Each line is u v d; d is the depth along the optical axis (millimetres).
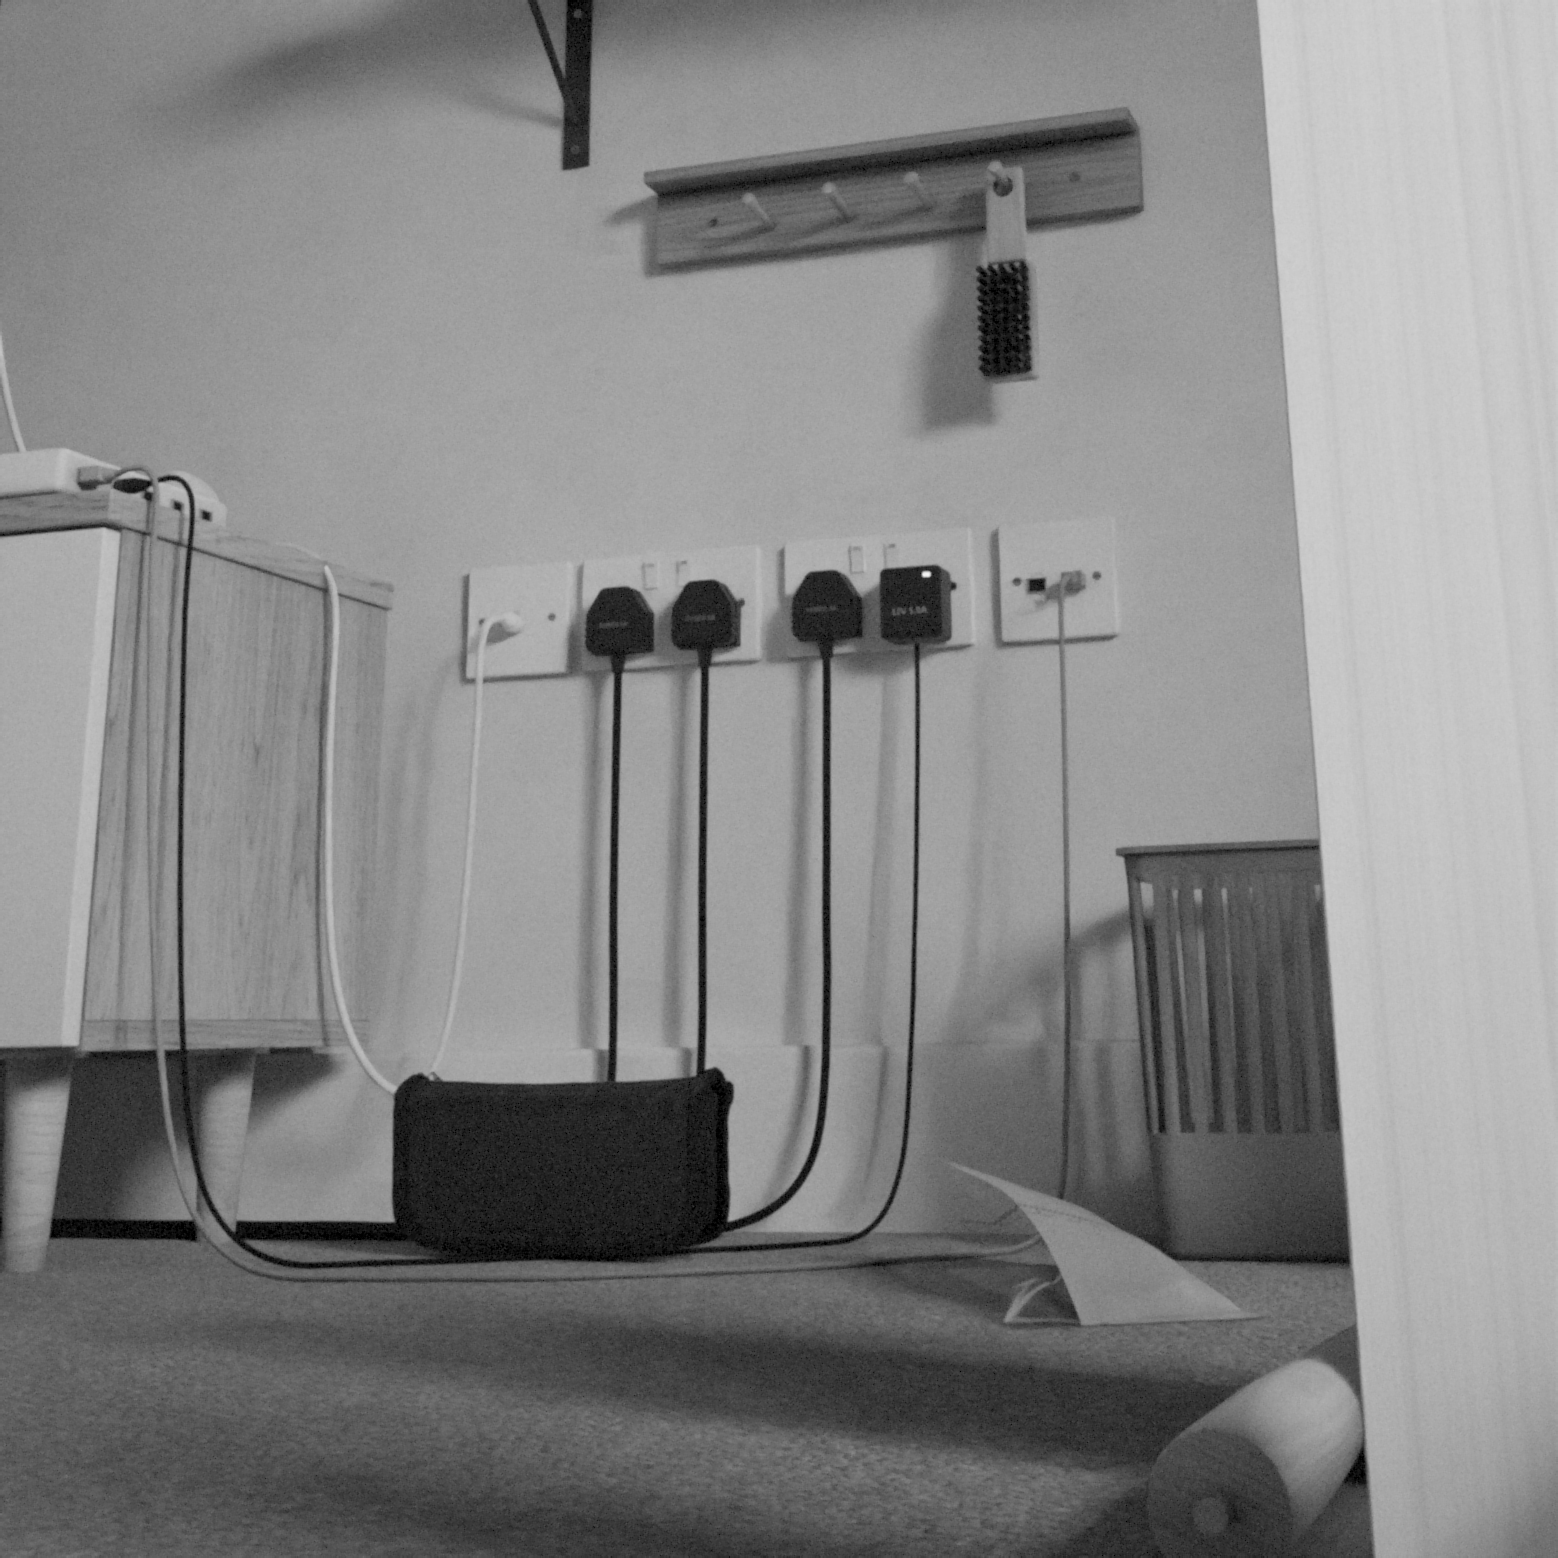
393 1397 929
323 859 1733
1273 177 488
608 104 2012
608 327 1950
